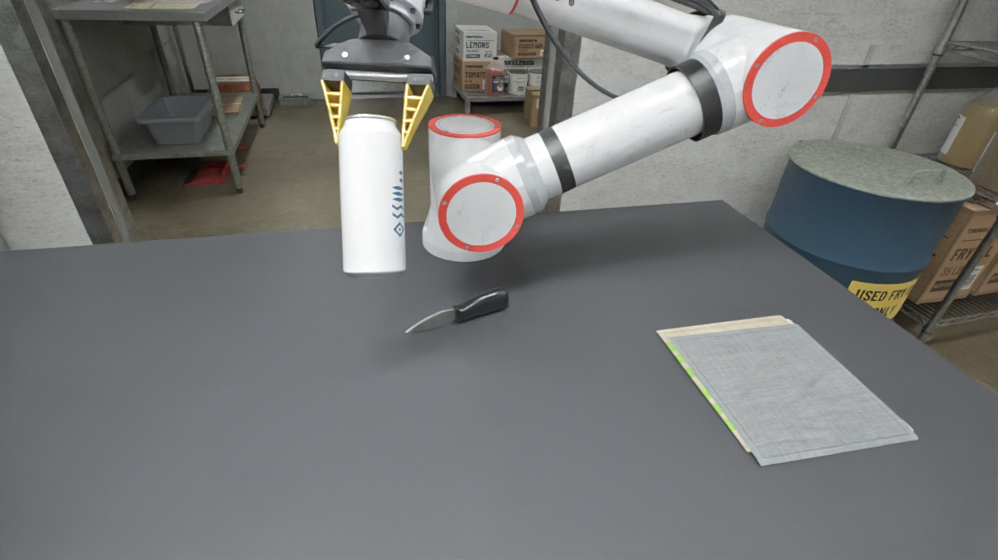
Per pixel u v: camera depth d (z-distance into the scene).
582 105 1.512
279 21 4.023
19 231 1.291
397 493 0.497
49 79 1.153
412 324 0.714
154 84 3.273
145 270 0.794
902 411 0.619
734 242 0.961
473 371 0.642
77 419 0.553
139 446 0.528
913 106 1.789
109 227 1.349
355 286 0.784
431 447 0.544
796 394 0.628
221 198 2.723
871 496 0.518
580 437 0.564
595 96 1.507
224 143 2.625
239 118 3.084
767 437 0.570
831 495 0.517
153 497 0.482
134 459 0.515
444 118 0.825
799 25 1.558
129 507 0.473
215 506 0.477
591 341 0.701
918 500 0.517
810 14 1.547
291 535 0.458
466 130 0.778
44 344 0.647
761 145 1.772
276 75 4.226
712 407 0.610
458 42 4.256
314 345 0.669
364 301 0.753
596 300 0.783
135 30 3.068
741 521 0.489
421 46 4.502
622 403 0.608
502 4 0.601
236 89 3.759
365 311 0.734
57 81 1.183
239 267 0.813
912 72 1.764
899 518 0.499
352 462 0.524
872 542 0.477
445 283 0.802
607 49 1.439
